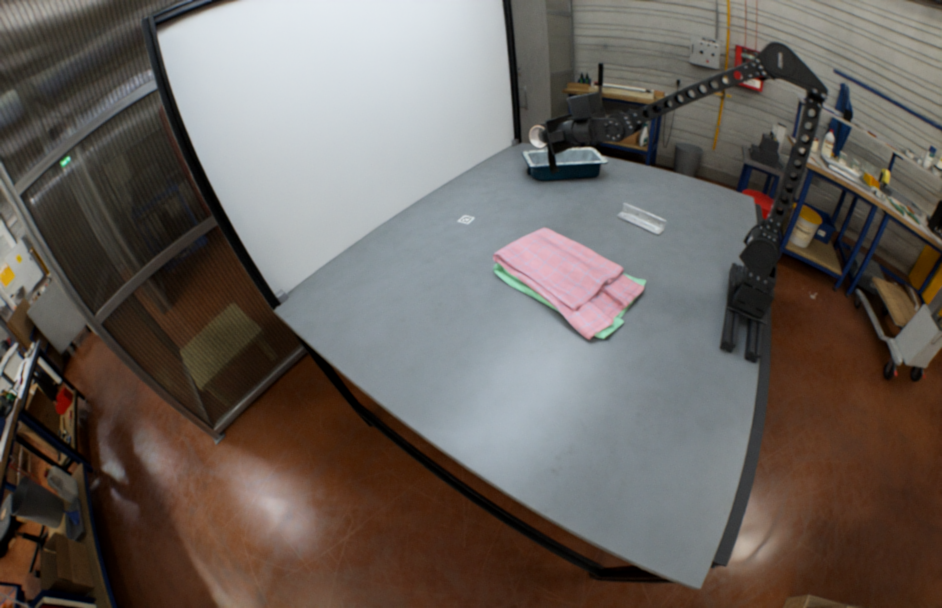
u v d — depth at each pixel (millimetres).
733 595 655
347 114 846
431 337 726
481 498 967
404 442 1139
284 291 906
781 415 1120
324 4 610
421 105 1049
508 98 1422
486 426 561
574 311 708
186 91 465
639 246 874
